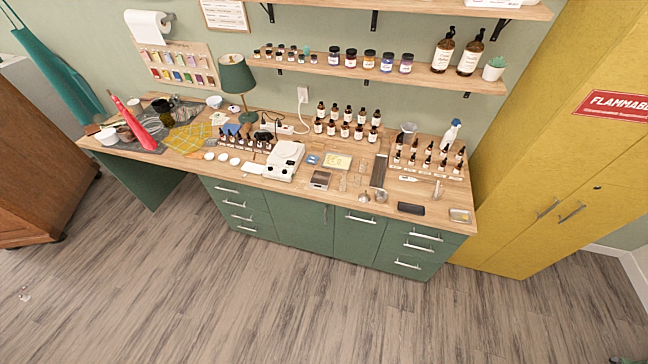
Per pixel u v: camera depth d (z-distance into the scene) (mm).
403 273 1746
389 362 1536
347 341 1613
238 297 1802
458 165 1300
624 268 1890
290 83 1622
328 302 1770
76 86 2235
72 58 2026
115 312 1749
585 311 1706
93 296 1823
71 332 1672
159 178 2295
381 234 1431
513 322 1669
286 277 1892
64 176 2183
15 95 1883
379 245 1552
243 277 1898
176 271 1937
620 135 892
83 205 2376
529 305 1737
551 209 1237
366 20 1229
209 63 1664
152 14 1407
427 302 1760
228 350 1591
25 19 1854
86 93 2225
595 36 801
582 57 838
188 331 1665
